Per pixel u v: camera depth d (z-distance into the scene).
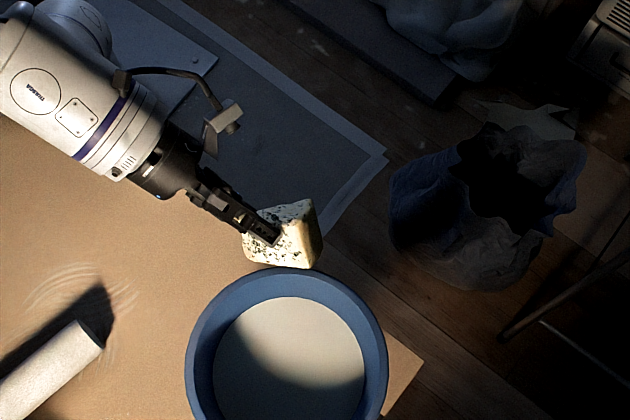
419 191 1.467
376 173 1.815
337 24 1.922
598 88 1.906
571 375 1.631
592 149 1.839
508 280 1.525
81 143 0.612
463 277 1.543
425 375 1.632
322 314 0.818
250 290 0.776
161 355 0.919
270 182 1.804
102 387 0.905
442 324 1.674
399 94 1.901
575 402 1.609
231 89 1.900
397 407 1.606
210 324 0.756
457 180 1.276
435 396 1.615
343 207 1.781
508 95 1.899
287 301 0.824
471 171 1.591
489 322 1.676
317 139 1.846
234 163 1.823
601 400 1.611
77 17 0.679
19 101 0.584
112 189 1.004
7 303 0.944
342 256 1.736
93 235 0.979
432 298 1.697
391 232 1.642
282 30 1.975
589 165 1.824
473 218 1.286
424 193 1.392
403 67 1.872
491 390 1.620
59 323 0.935
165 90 1.887
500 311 1.686
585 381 1.626
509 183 1.576
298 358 0.800
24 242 0.975
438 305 1.691
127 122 0.615
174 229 0.982
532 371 1.634
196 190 0.668
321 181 1.804
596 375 1.631
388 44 1.898
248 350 0.803
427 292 1.703
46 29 0.586
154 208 0.993
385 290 1.705
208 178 0.687
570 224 1.765
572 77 1.918
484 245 1.438
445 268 1.544
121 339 0.927
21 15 0.574
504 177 1.576
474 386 1.623
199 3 2.008
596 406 1.606
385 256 1.735
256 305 0.822
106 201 0.997
